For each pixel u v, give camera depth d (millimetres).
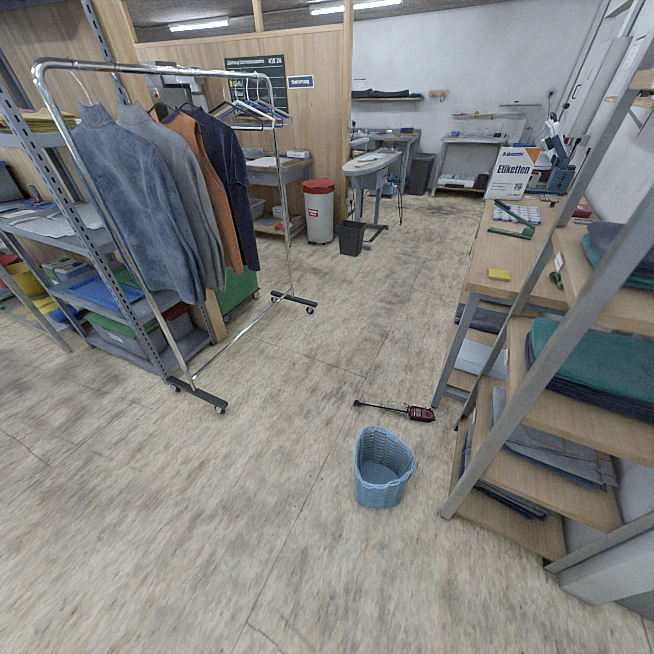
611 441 717
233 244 1352
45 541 1249
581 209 1696
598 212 1742
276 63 3056
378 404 1746
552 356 638
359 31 4730
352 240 3203
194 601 1091
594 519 891
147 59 3699
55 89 1443
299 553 1192
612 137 751
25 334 2323
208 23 4702
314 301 2626
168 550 1211
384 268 3098
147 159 924
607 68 2266
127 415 1719
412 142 5254
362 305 2564
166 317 1919
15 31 1350
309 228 3515
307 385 1868
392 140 3491
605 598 1005
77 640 1027
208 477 1432
